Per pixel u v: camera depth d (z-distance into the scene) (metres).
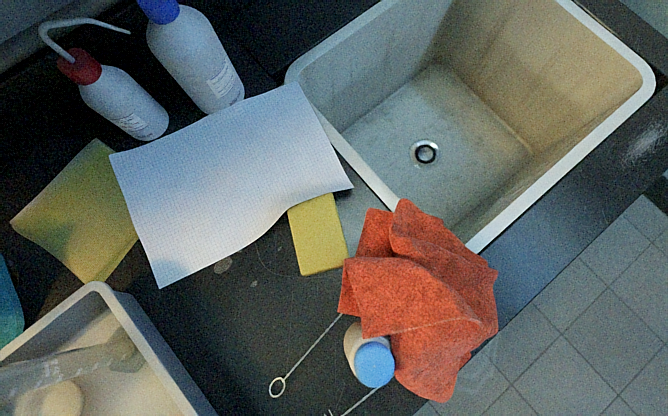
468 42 0.688
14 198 0.423
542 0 0.516
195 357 0.377
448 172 0.728
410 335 0.294
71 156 0.437
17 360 0.338
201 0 0.438
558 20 0.516
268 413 0.363
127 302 0.366
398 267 0.329
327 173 0.428
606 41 0.482
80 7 0.339
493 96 0.730
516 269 0.401
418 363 0.290
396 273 0.325
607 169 0.432
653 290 1.270
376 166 0.732
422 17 0.586
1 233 0.412
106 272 0.398
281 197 0.413
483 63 0.692
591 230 0.413
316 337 0.382
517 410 1.170
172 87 0.462
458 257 0.377
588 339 1.227
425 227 0.400
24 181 0.429
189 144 0.440
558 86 0.589
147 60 0.453
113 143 0.441
